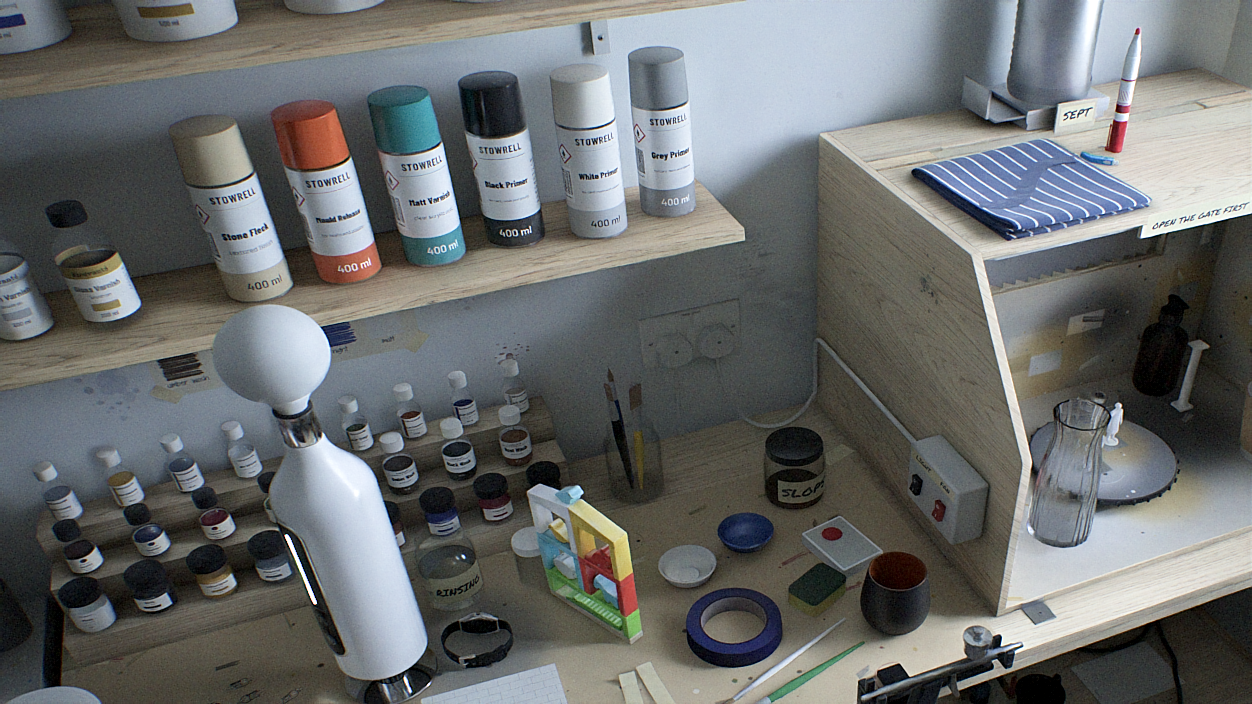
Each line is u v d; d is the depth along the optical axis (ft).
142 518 4.341
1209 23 5.403
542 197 4.581
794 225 5.155
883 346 4.820
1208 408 5.630
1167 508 5.034
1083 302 5.440
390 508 4.612
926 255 4.244
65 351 3.726
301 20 3.425
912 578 4.531
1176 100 5.079
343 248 3.966
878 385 4.982
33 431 4.330
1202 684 6.084
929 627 4.528
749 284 5.255
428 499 4.655
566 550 4.374
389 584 3.914
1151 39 5.323
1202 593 4.725
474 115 3.934
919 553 4.869
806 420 5.638
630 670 4.360
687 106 4.243
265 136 4.019
